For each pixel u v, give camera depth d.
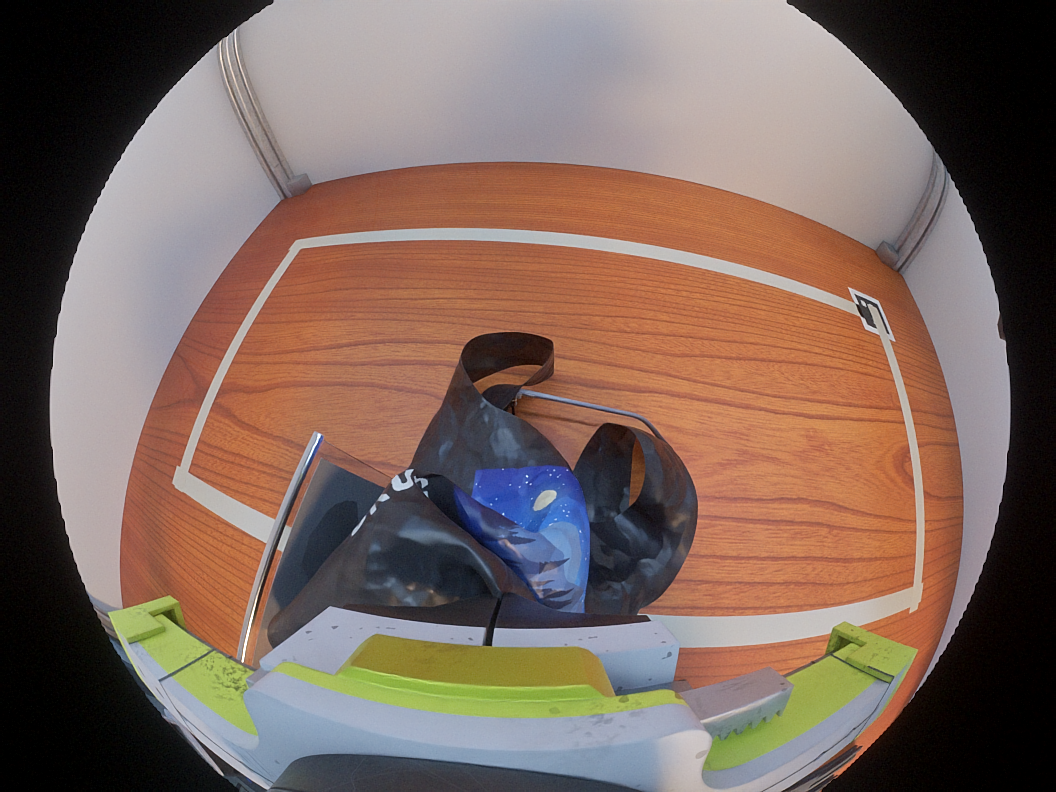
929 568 0.179
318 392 0.321
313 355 0.343
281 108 0.361
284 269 0.422
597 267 0.370
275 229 0.486
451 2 0.225
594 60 0.308
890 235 0.354
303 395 0.321
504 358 0.305
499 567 0.114
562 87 0.358
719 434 0.280
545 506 0.190
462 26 0.269
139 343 0.299
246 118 0.330
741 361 0.310
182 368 0.362
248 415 0.316
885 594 0.189
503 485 0.223
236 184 0.410
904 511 0.221
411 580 0.108
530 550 0.141
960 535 0.173
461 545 0.110
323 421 0.307
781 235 0.402
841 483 0.248
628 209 0.421
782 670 0.185
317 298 0.383
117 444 0.262
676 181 0.459
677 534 0.230
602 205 0.426
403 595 0.107
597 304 0.346
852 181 0.317
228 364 0.352
